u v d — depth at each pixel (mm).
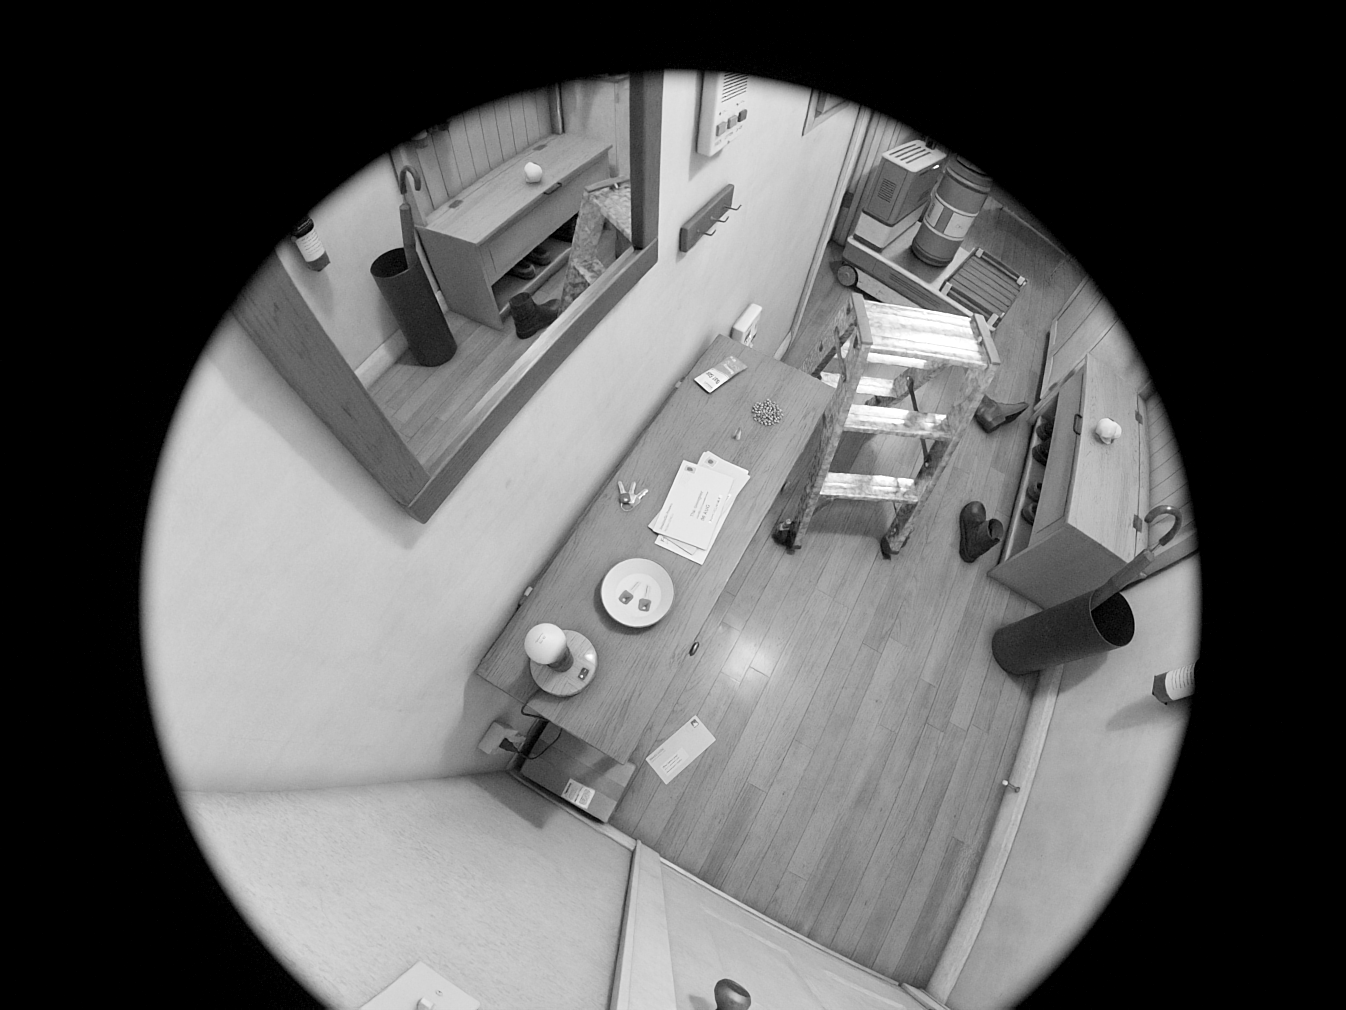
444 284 368
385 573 513
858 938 1388
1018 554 1636
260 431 300
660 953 676
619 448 964
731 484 952
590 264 532
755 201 896
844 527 1848
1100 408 1550
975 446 2019
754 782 1533
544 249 450
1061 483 1540
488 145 314
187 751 344
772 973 918
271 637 399
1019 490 1947
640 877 1053
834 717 1612
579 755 1413
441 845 657
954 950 1331
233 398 267
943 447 1415
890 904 1424
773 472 975
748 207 881
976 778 1562
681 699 1608
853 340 1211
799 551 1806
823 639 1699
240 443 290
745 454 986
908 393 1661
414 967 359
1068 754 1365
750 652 1671
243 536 328
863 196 2136
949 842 1491
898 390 1704
